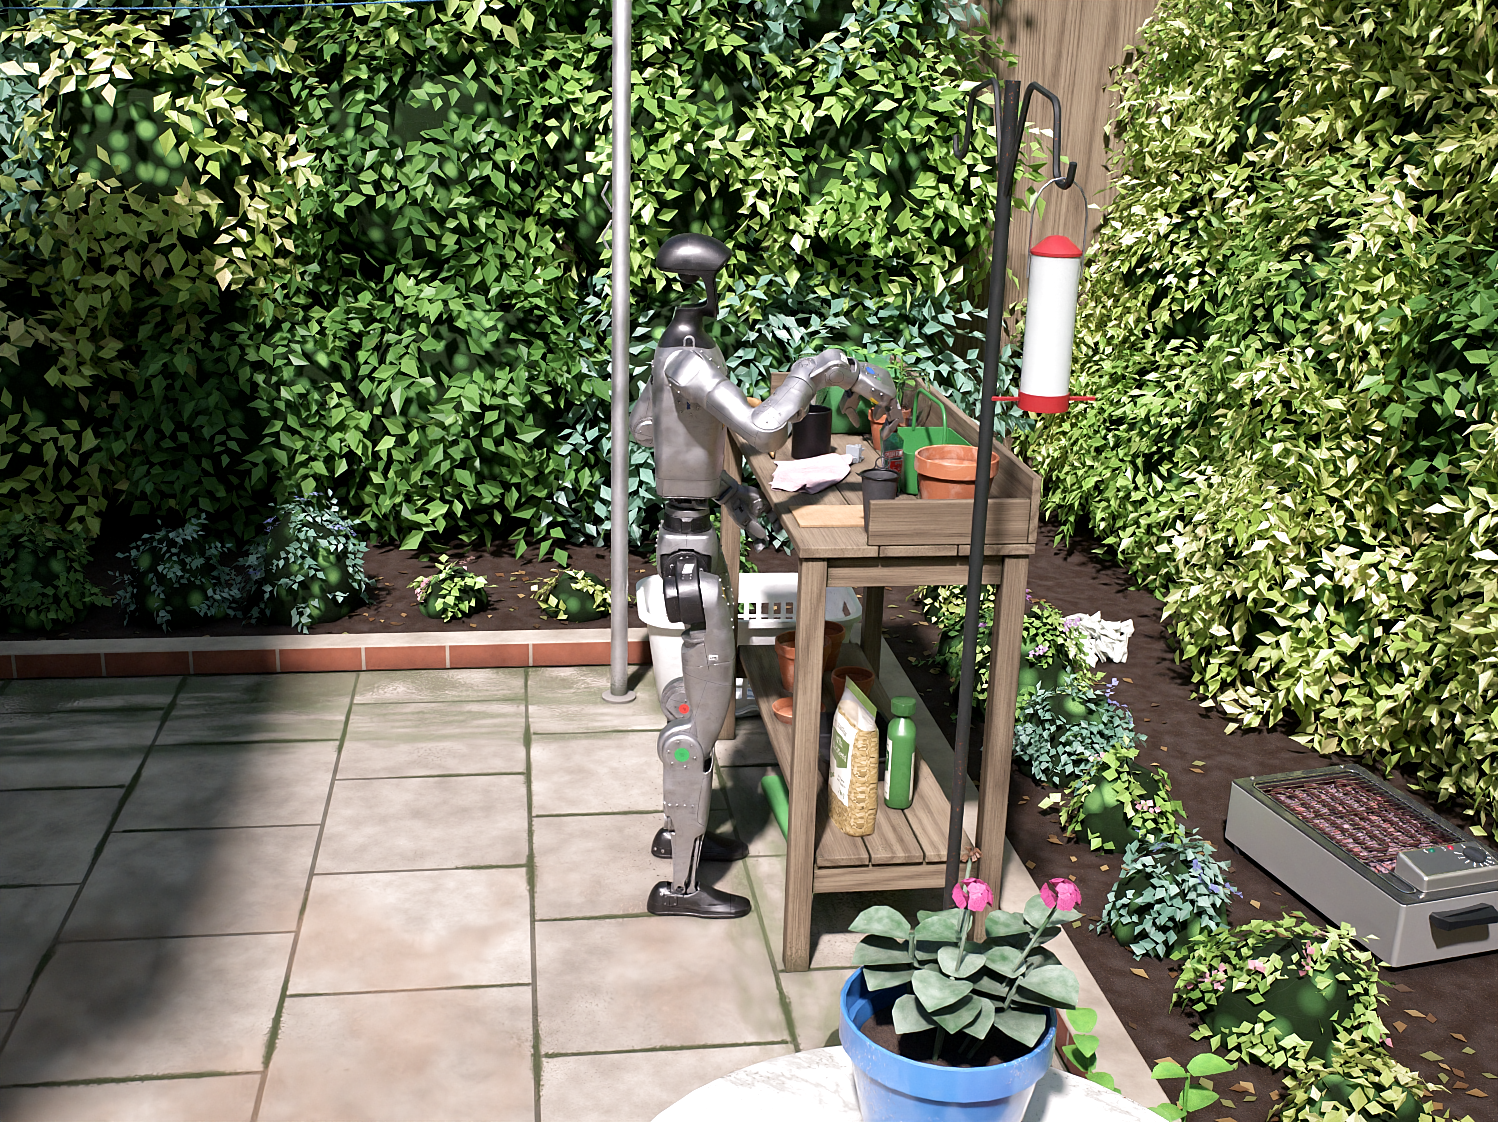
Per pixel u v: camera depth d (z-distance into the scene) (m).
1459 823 3.608
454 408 5.043
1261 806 3.339
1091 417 5.067
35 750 3.877
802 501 3.051
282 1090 2.668
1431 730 3.732
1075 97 5.777
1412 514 3.835
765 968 3.059
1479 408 3.487
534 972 3.024
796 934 3.022
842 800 3.064
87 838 3.469
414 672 4.412
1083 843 3.467
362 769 3.828
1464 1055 2.769
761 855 3.481
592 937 3.146
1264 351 4.241
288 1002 2.909
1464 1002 2.925
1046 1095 1.554
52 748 3.890
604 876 3.375
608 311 5.084
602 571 5.127
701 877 3.382
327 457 5.134
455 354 4.978
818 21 5.089
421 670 4.427
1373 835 3.231
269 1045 2.782
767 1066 1.585
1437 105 4.055
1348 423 3.889
